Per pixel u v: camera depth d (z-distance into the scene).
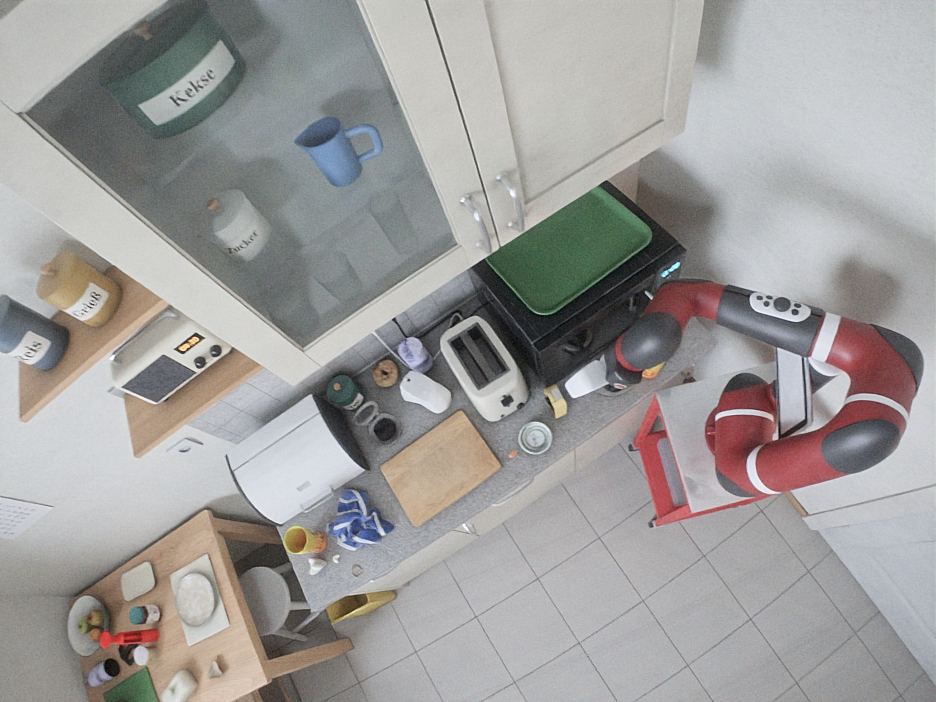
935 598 1.182
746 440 0.958
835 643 1.556
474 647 1.946
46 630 1.544
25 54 0.321
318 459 1.358
